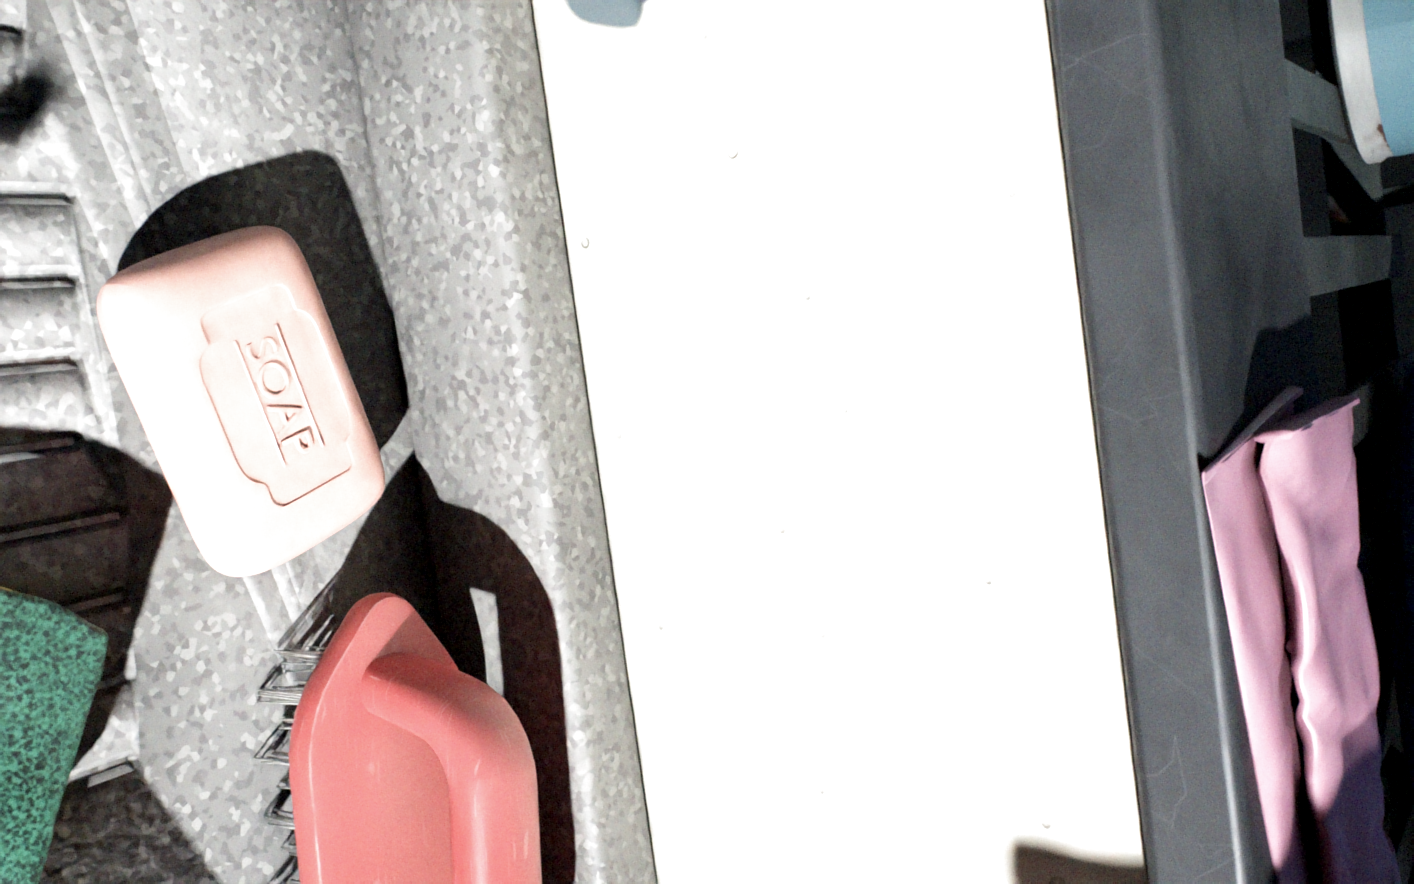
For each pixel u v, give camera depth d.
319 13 0.397
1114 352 0.285
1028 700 0.323
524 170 0.382
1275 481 0.297
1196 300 0.279
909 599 0.340
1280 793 0.296
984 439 0.320
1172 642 0.286
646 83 0.370
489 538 0.396
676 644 0.393
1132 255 0.280
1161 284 0.277
